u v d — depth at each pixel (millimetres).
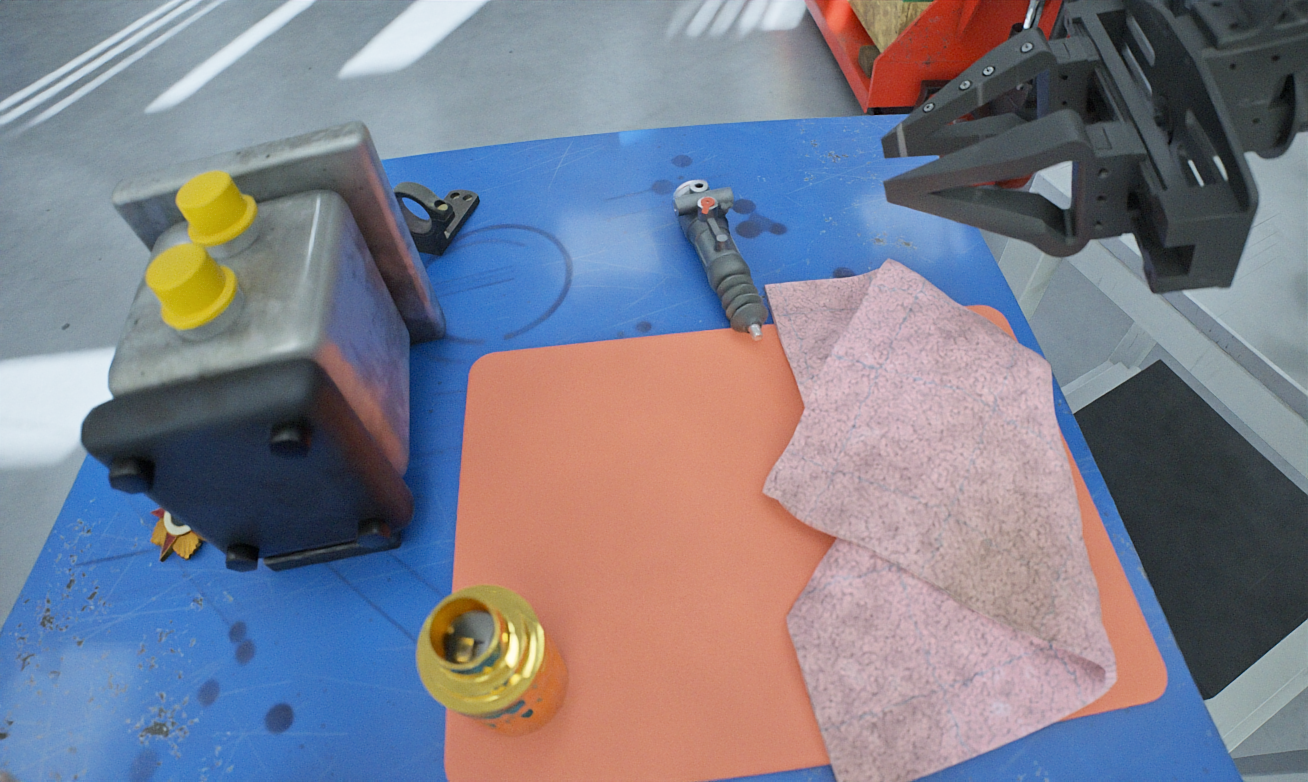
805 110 1785
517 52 2052
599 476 295
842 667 236
